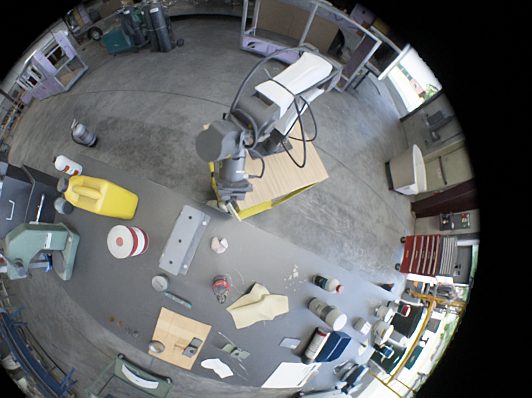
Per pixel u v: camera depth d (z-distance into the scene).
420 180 0.988
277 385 0.498
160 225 0.565
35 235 0.314
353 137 1.576
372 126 1.621
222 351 0.526
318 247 1.455
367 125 1.615
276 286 0.550
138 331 0.529
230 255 0.558
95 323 1.362
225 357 0.523
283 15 1.161
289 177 0.566
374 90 1.778
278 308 0.540
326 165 1.527
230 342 0.530
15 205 0.367
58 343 1.274
